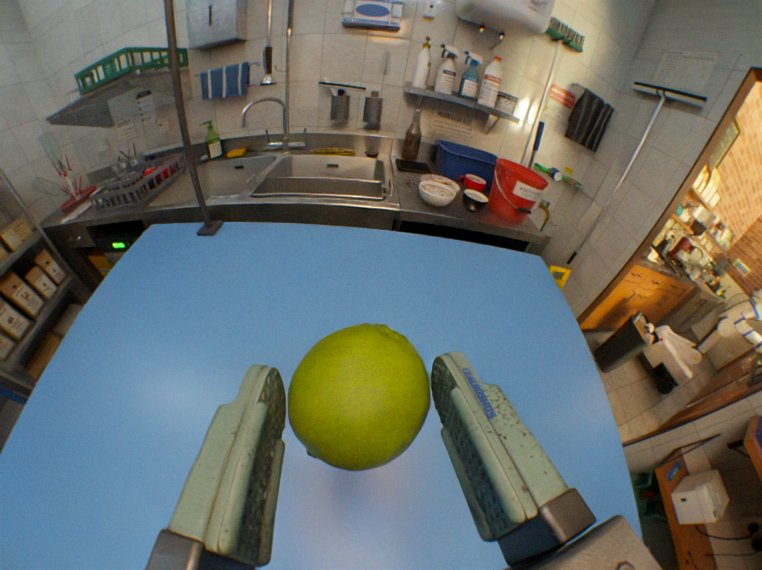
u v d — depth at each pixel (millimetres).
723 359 1327
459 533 195
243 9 469
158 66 450
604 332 1693
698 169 387
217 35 501
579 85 671
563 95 784
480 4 409
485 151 1088
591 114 769
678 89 325
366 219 765
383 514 213
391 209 735
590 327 1541
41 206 524
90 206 646
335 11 573
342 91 834
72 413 163
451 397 73
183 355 308
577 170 1119
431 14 568
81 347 242
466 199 767
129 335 299
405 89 867
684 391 1204
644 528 351
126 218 626
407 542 187
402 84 875
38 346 554
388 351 89
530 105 878
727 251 1347
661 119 475
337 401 75
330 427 73
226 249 491
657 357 1262
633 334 1110
